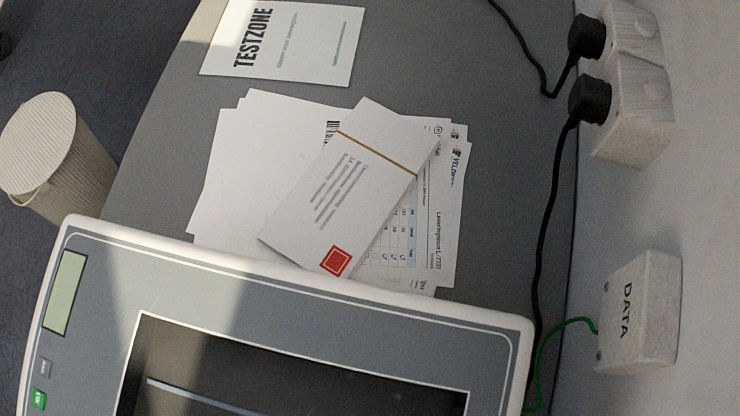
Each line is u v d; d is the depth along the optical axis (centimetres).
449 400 33.0
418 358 31.0
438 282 56.3
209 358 34.0
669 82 36.8
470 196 60.0
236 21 69.9
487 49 67.8
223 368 33.7
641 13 39.7
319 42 68.1
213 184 60.5
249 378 33.5
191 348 34.2
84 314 31.9
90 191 126.3
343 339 31.5
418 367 30.8
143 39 162.7
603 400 39.3
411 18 69.8
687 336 28.2
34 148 110.1
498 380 30.5
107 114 151.7
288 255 55.9
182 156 62.2
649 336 29.4
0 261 134.0
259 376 33.6
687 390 26.1
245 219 58.9
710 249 27.5
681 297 30.5
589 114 40.0
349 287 32.8
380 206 57.8
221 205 59.5
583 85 38.5
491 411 29.8
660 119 35.5
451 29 69.1
